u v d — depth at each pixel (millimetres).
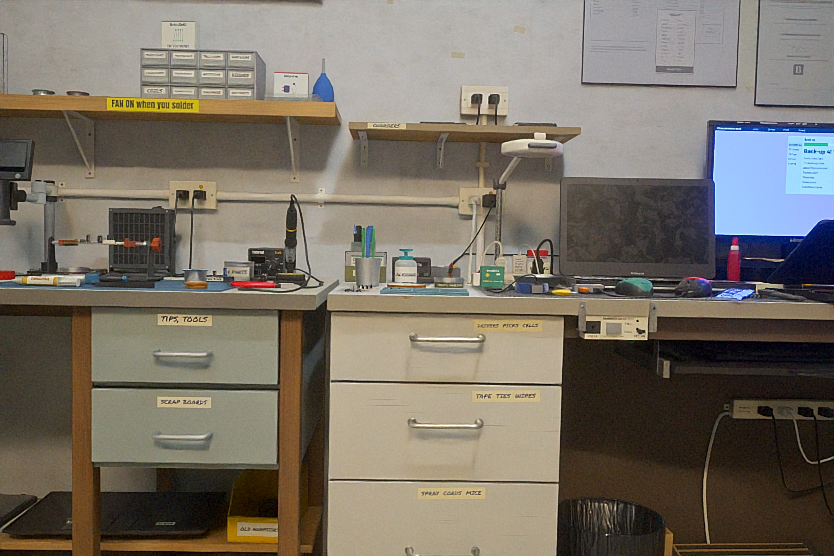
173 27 1900
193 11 1986
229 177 2011
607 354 1979
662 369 1537
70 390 2032
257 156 2010
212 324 1434
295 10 1992
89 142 1990
